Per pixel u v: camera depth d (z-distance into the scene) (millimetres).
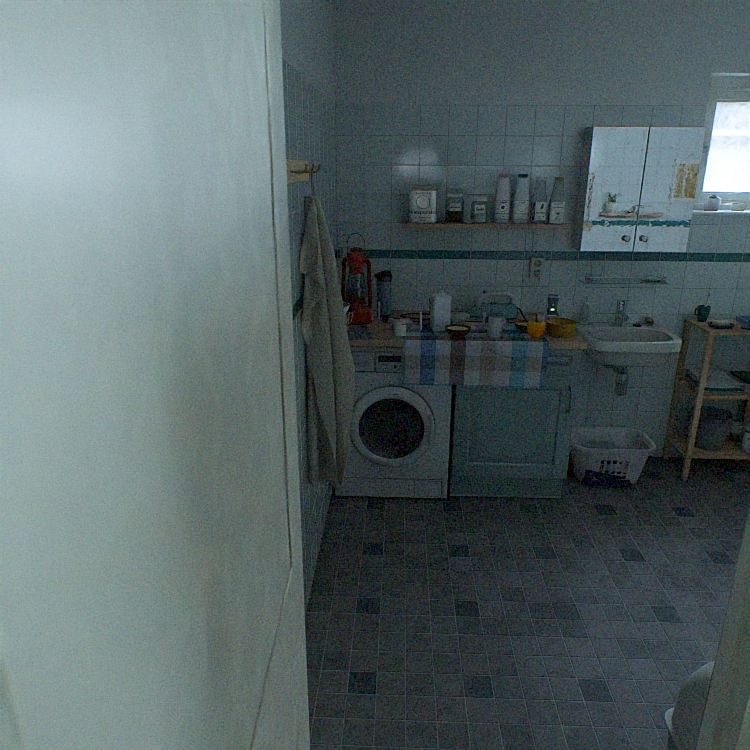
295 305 2142
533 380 3045
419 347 3016
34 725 217
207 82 445
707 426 3522
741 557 1091
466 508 3264
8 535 201
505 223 3309
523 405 3137
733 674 1130
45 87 230
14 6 210
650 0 3070
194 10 413
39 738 221
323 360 2330
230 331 518
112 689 291
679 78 3177
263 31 657
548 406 3134
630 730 1983
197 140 421
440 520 3152
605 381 3711
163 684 360
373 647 2319
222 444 493
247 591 591
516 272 3522
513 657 2276
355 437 3184
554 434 3190
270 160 701
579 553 2889
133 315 313
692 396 3721
